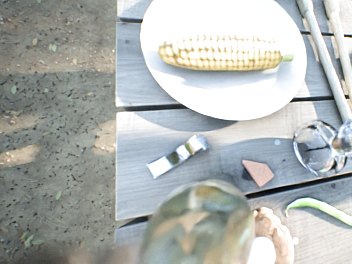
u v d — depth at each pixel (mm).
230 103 206
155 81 199
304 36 275
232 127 210
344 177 242
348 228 218
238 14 246
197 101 190
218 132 204
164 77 185
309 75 259
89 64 855
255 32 247
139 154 178
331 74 249
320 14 297
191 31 221
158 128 188
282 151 219
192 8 224
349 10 320
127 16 209
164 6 205
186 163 187
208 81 211
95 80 844
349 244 213
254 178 191
